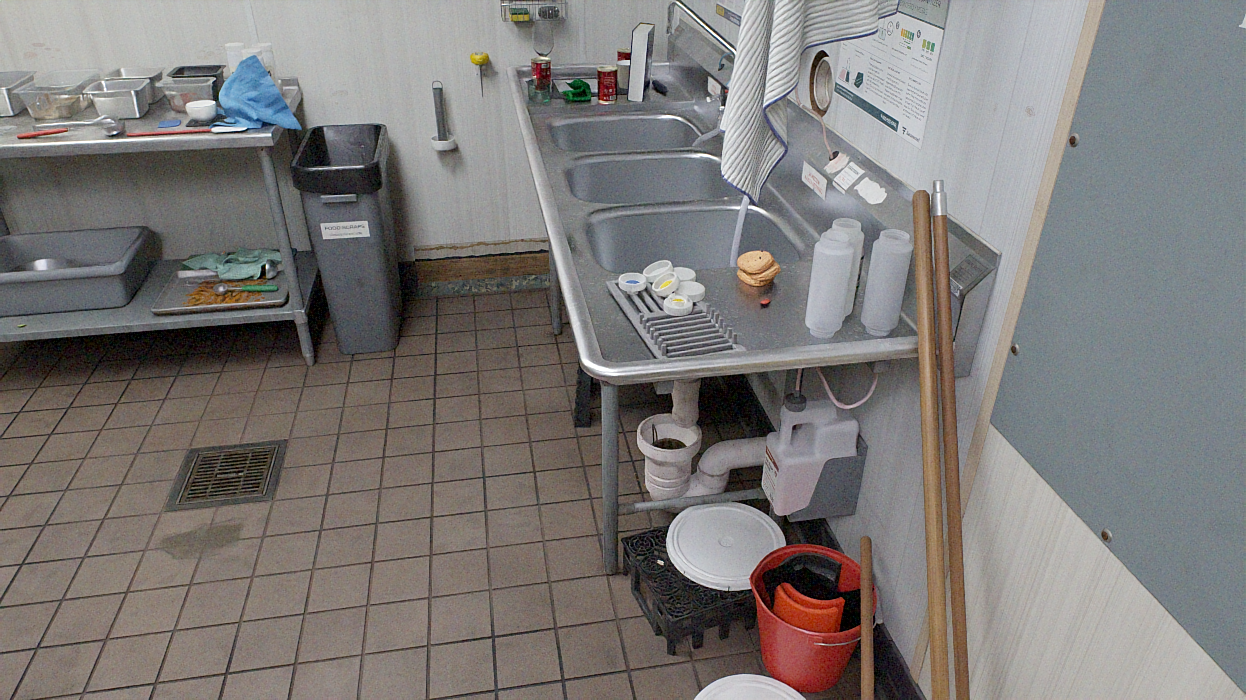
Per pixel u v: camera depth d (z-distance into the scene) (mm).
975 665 1587
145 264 3265
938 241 1433
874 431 1927
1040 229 1286
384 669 2017
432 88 3256
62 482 2602
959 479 1468
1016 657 1454
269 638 2094
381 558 2331
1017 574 1430
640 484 2612
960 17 1454
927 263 1435
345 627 2124
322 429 2846
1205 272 996
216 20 3067
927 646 1762
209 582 2257
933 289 1442
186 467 2667
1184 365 1038
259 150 2749
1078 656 1292
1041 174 1280
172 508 2503
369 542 2384
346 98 3282
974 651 1586
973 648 1588
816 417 1952
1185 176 1012
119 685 1974
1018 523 1414
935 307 1522
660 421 2408
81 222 3341
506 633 2111
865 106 1830
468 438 2804
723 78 2701
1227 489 991
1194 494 1040
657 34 3368
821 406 1958
